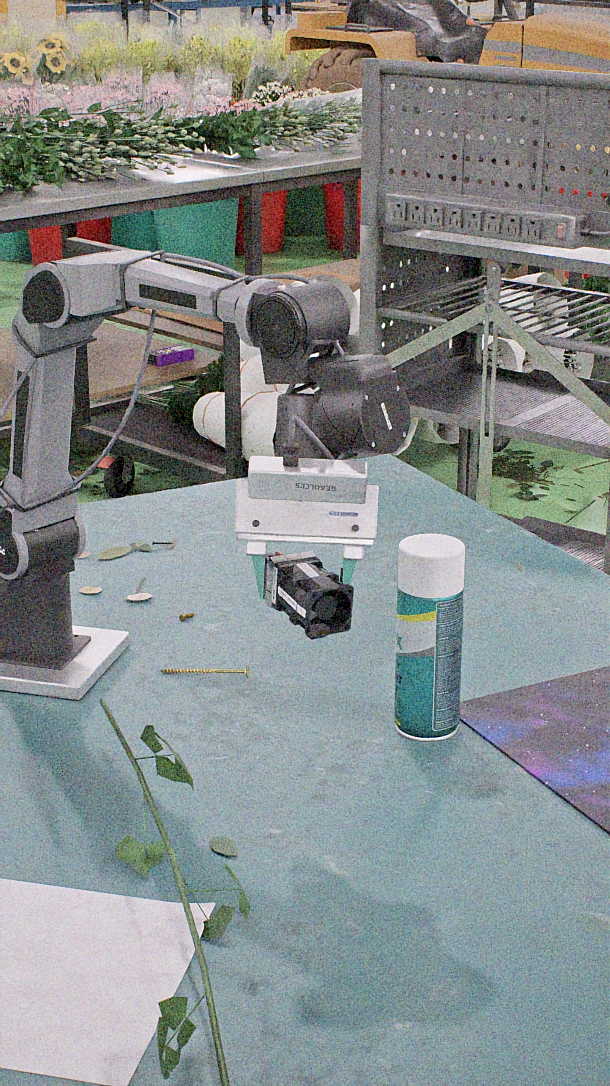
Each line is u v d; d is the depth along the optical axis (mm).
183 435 4359
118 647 1722
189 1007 1179
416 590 1501
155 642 1761
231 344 3923
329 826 1410
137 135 4682
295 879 1334
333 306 1308
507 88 3166
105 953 1239
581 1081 1105
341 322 1314
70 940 1254
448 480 4655
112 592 1889
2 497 1605
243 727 1579
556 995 1192
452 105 3252
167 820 1419
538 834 1398
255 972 1218
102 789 1469
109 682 1671
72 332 1533
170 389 4882
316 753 1531
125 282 1424
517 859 1361
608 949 1244
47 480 1608
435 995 1192
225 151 5110
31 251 7183
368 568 1957
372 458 2344
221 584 1911
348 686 1662
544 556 1992
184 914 1284
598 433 3410
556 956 1236
